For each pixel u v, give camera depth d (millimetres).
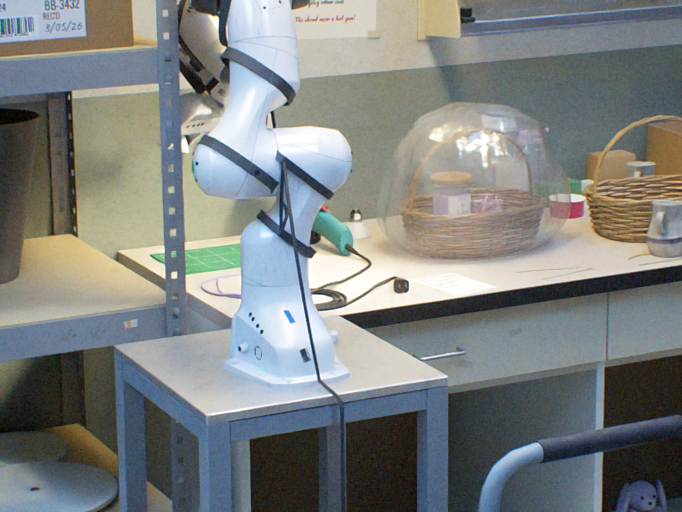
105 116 3959
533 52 4380
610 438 2524
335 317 3505
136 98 3981
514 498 4251
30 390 4017
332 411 3092
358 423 4374
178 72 3363
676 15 4353
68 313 3396
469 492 4425
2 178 3523
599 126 4503
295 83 3162
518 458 2469
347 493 4402
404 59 4238
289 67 3153
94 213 3994
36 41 3263
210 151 3115
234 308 3600
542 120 4430
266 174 3122
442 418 3182
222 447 3019
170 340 3378
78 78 3288
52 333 3368
